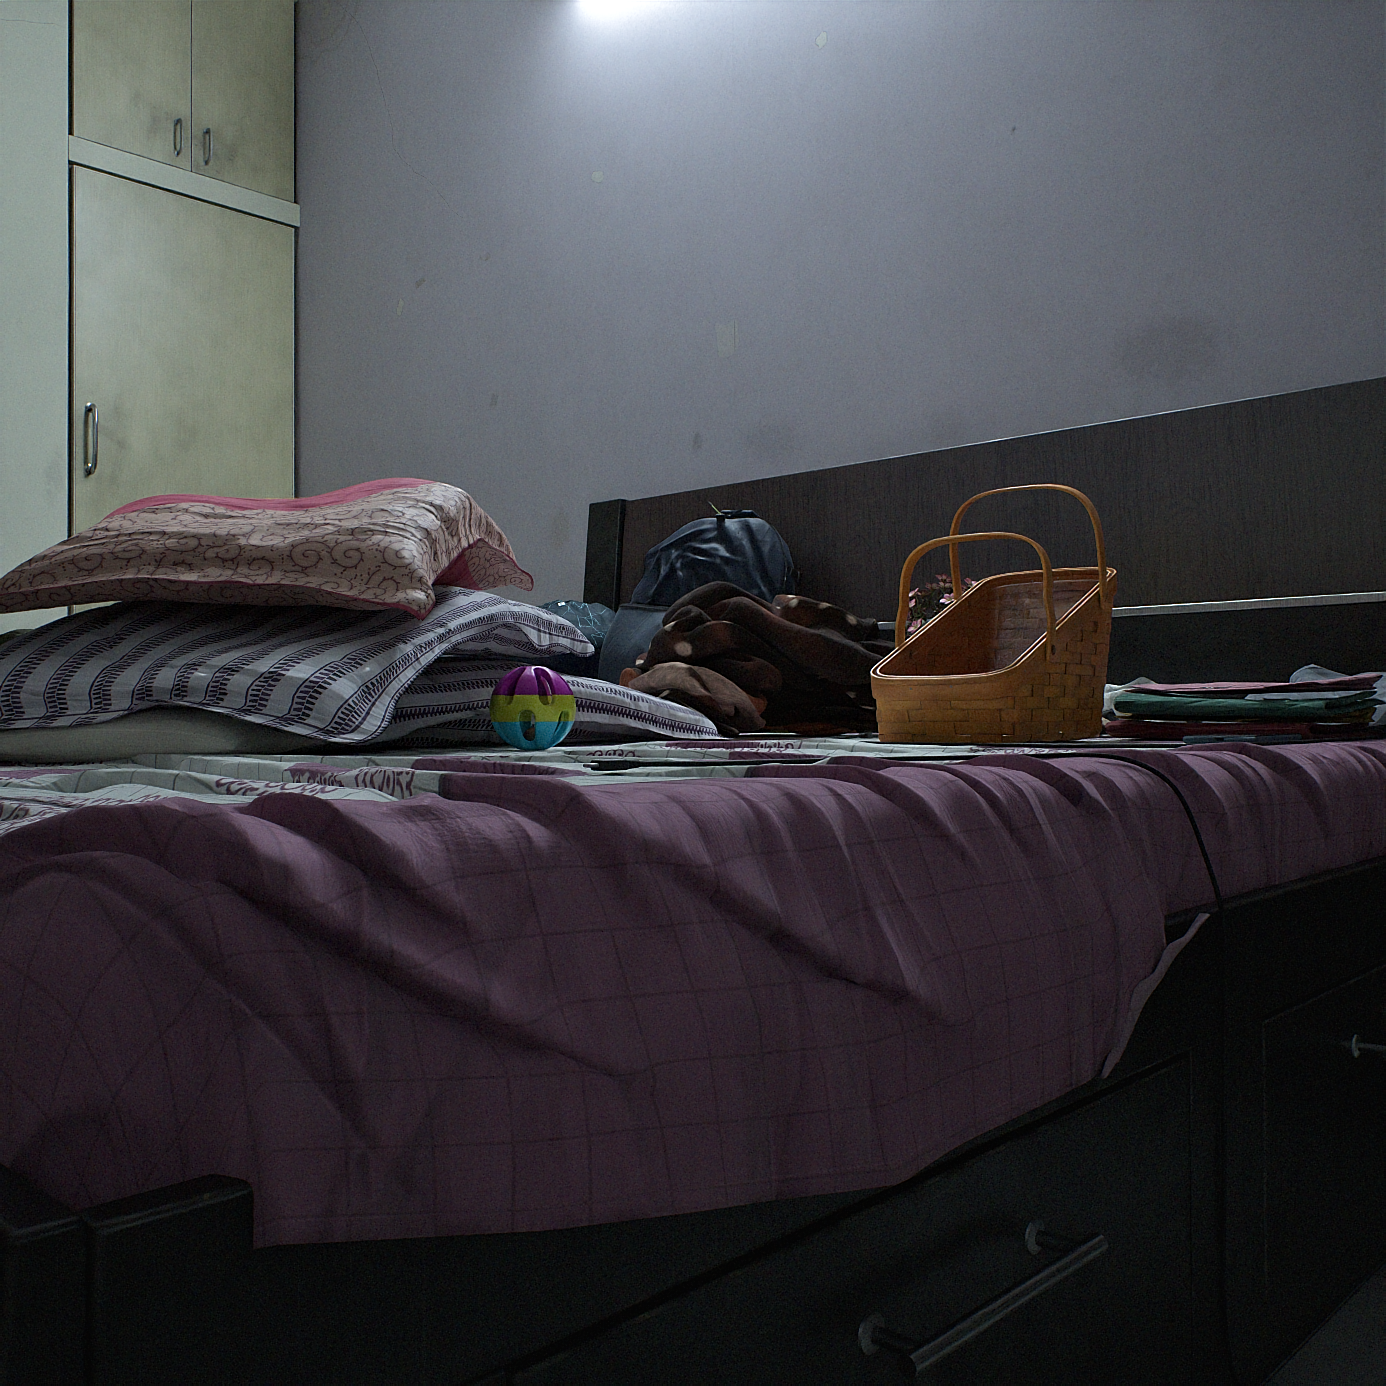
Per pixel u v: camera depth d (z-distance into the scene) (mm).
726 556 2598
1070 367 2380
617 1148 504
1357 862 1237
